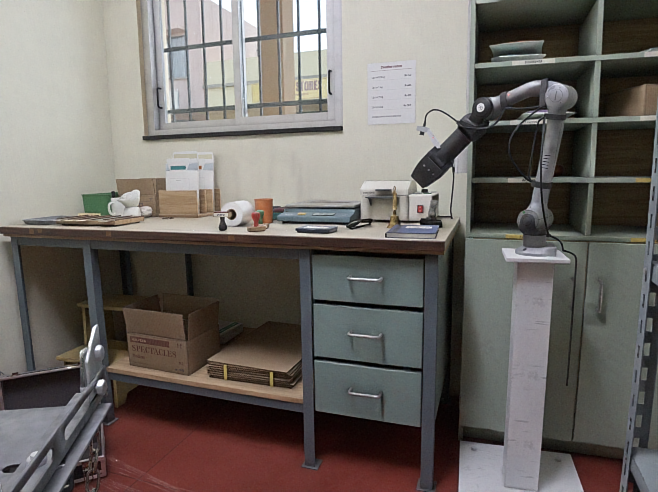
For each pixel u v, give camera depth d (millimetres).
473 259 1629
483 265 1621
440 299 1539
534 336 1384
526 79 1744
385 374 1484
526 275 1364
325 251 1640
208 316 1899
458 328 2072
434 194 1807
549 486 1476
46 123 2146
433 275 1380
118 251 2611
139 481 1554
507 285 1605
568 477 1516
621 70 1579
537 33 1777
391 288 1434
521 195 1887
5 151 1963
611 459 1622
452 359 2102
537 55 1517
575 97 1273
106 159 2502
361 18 2003
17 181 2022
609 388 1546
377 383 1498
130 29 2389
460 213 1994
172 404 2083
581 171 1618
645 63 1470
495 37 1828
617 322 1508
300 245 1474
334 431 1850
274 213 1978
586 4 1517
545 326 1371
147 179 2185
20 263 1984
